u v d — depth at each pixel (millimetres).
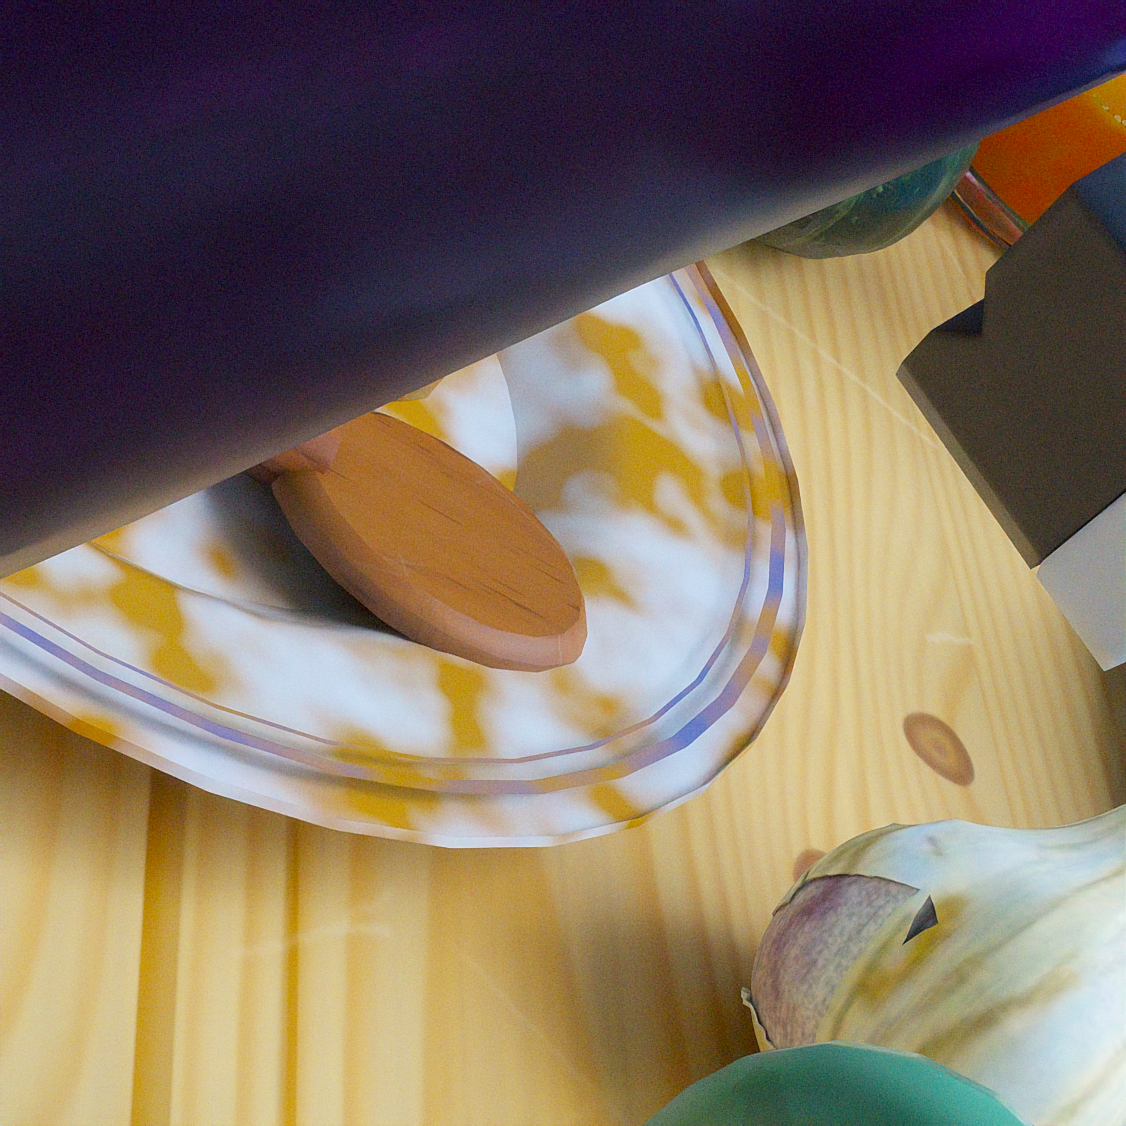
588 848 323
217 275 76
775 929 302
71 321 74
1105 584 101
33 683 259
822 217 432
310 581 315
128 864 275
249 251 77
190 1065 263
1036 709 414
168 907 275
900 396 454
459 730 297
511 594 319
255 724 276
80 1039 257
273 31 74
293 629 293
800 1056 186
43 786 275
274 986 277
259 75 74
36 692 258
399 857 301
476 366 367
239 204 76
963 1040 279
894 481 433
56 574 273
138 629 275
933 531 430
